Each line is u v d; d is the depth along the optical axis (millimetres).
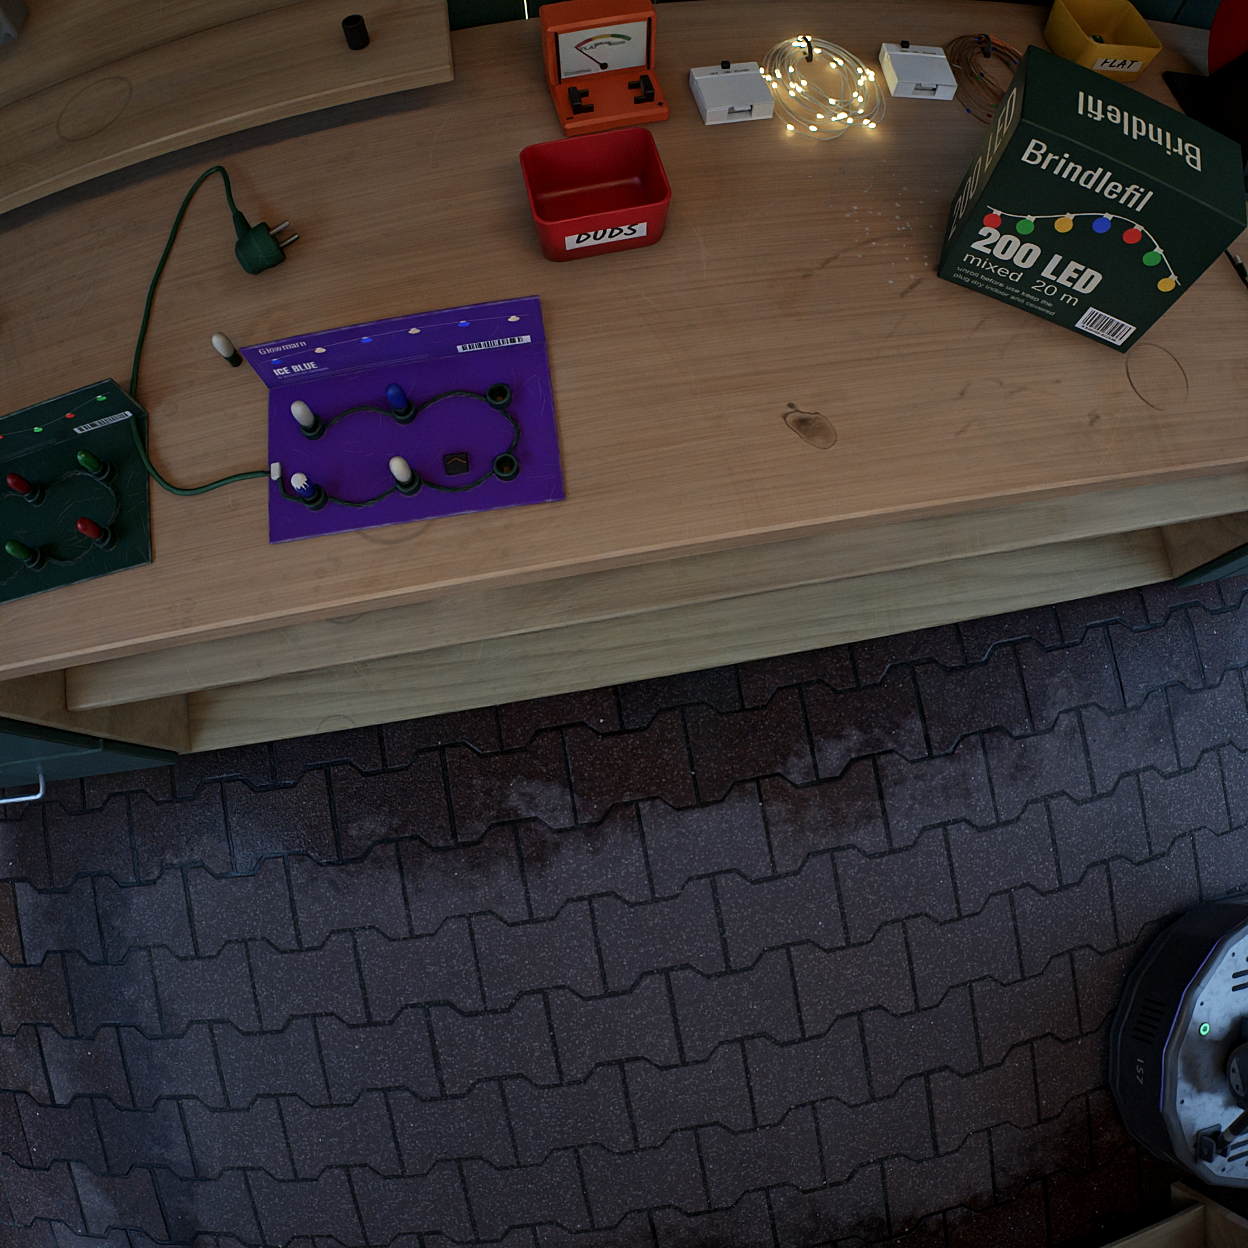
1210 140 470
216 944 1388
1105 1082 1332
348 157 676
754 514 607
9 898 1392
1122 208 497
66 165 564
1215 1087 1096
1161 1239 1140
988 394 629
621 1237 1284
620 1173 1312
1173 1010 1157
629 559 616
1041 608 1520
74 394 564
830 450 618
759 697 1486
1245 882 1407
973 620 1515
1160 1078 1127
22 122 579
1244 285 661
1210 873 1412
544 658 1376
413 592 600
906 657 1501
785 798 1449
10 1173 1265
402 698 1362
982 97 699
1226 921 1210
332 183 670
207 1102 1323
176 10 564
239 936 1392
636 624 1388
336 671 1370
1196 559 1334
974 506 632
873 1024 1367
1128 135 467
